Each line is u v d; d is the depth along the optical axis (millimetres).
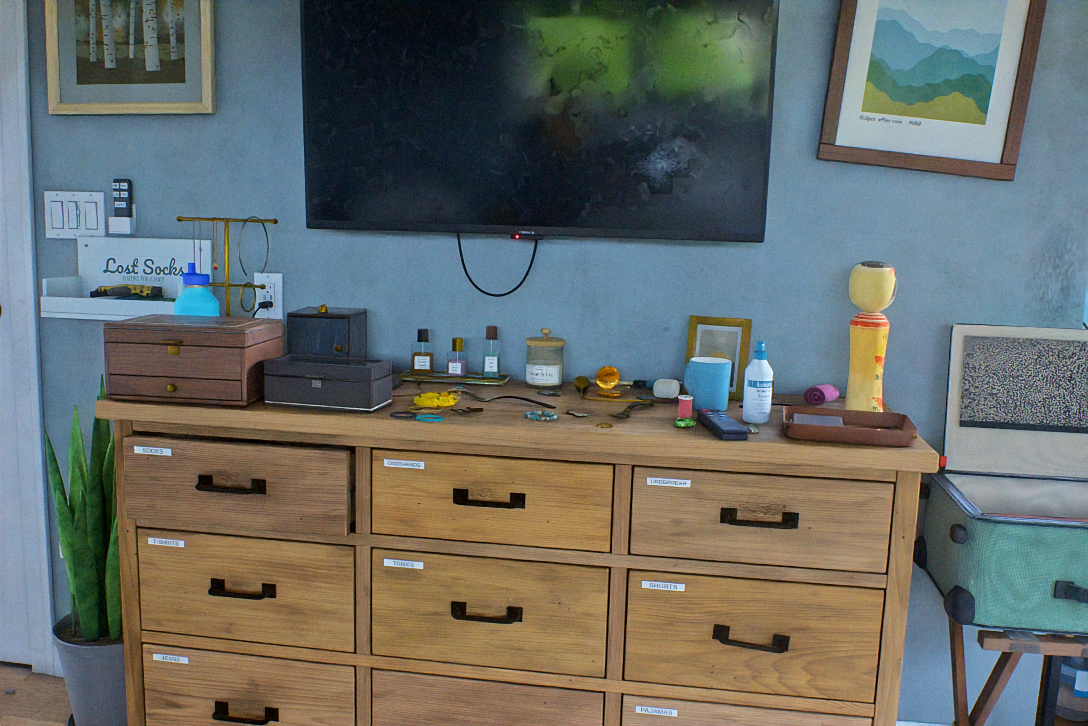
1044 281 2000
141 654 1904
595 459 1701
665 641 1726
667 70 1879
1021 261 2002
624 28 1875
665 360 2148
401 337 2236
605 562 1725
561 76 1913
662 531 1698
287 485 1759
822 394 1965
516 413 1808
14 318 2373
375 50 1960
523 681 1783
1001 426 1925
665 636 1724
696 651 1719
